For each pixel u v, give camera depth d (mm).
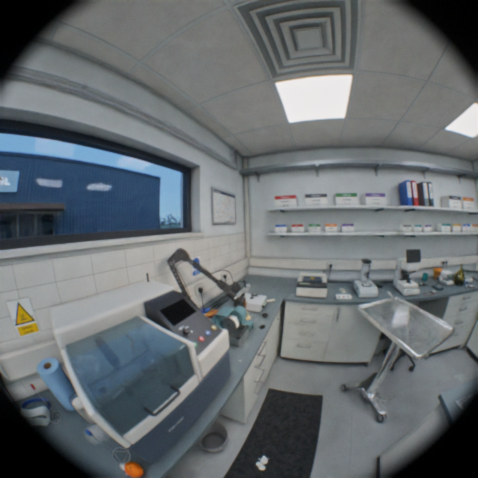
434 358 633
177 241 1131
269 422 747
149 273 888
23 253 247
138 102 702
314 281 1509
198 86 819
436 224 1091
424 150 1075
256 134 1565
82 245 512
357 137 1352
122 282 713
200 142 1282
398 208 1316
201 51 524
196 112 1125
